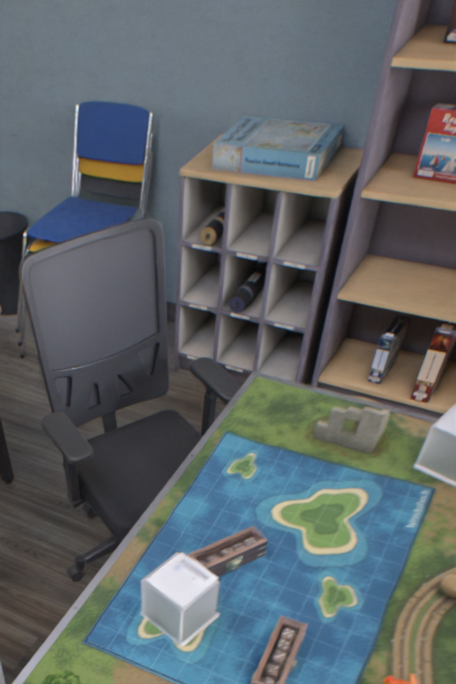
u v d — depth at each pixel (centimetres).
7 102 309.6
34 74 293.8
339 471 140.8
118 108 281.2
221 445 149.0
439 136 218.0
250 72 250.4
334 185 231.9
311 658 114.4
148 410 304.6
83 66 280.5
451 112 211.9
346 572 124.9
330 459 143.9
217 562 123.5
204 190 271.2
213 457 146.9
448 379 278.6
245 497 138.9
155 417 231.3
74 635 122.0
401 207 254.6
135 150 285.9
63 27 273.7
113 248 198.0
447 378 279.0
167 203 303.7
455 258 257.2
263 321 277.9
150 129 278.5
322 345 275.5
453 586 116.4
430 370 260.2
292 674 112.9
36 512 271.3
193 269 291.4
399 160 239.5
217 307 284.6
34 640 233.2
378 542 128.5
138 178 292.8
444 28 210.6
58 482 280.9
